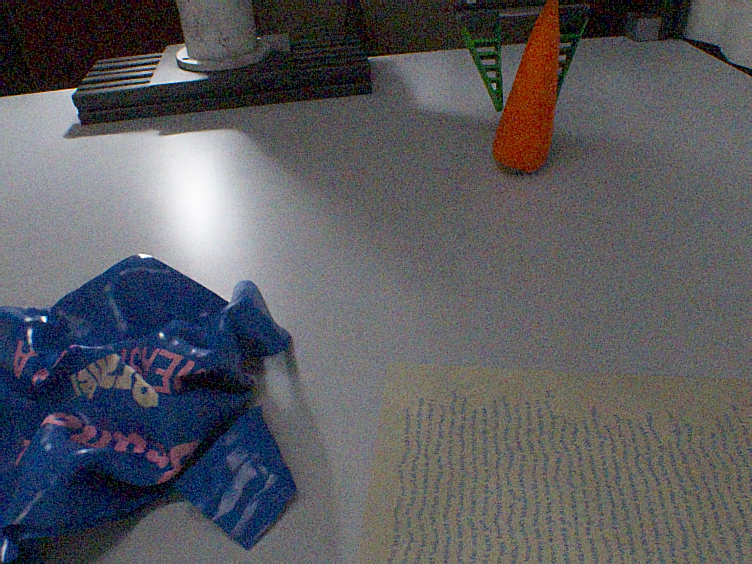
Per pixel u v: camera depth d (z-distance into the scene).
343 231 0.543
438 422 0.367
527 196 0.577
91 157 0.697
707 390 0.376
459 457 0.346
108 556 0.308
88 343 0.419
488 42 0.584
